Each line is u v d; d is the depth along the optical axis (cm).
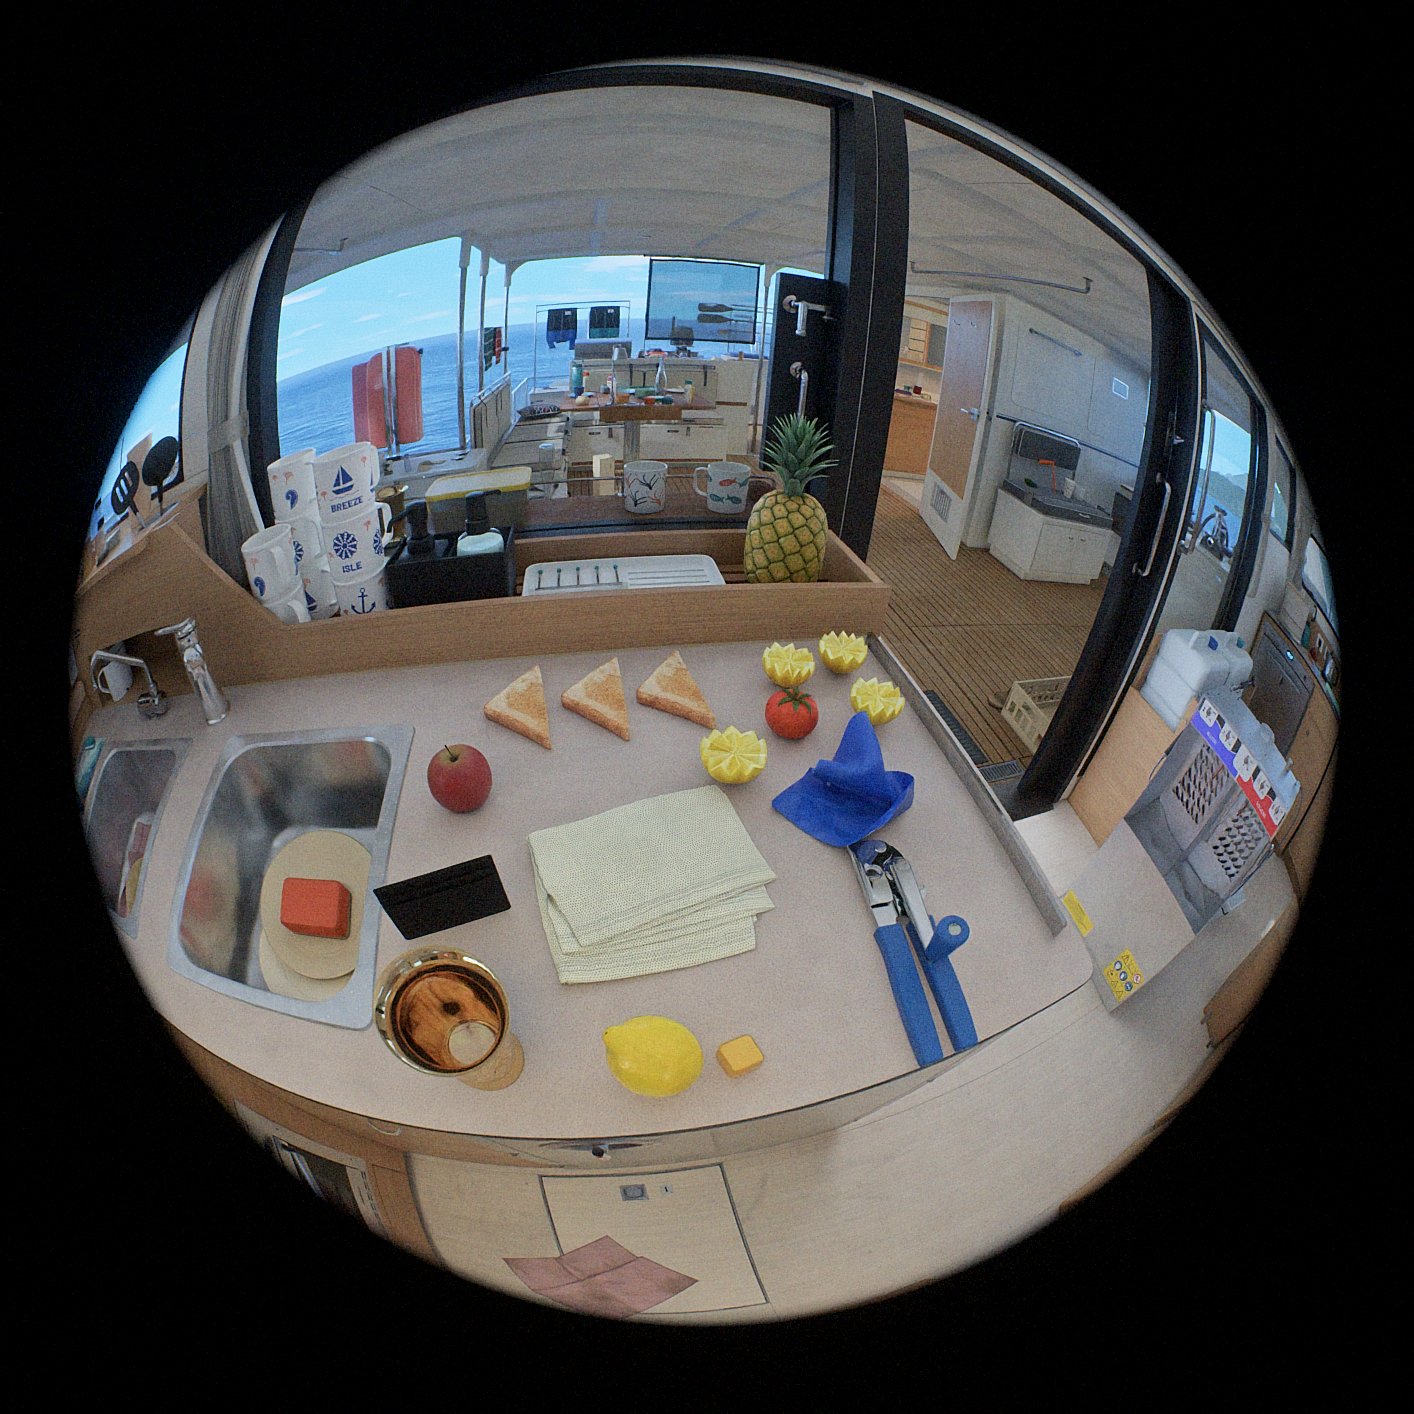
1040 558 321.8
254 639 57.5
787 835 50.5
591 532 89.7
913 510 424.7
